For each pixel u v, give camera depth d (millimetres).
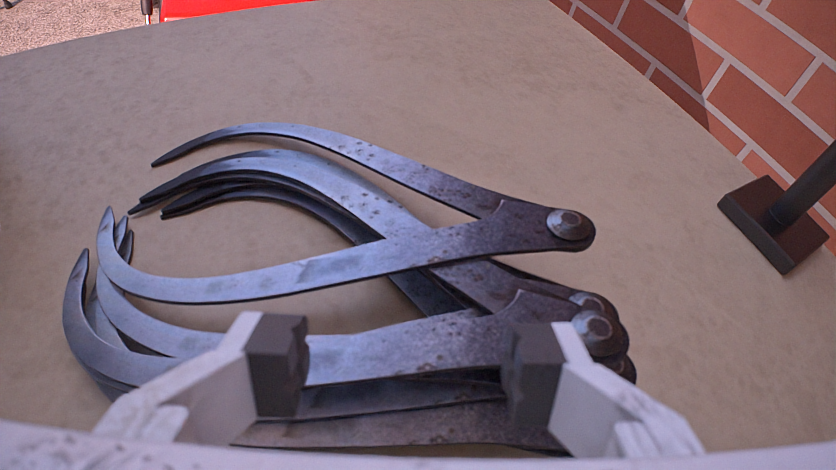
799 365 207
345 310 190
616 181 268
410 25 344
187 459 53
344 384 136
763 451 57
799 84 500
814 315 230
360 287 197
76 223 193
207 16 314
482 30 358
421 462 56
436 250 171
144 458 53
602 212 250
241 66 281
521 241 173
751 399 192
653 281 225
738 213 258
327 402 147
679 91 657
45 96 241
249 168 213
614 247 235
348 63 299
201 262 192
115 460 52
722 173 295
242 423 90
